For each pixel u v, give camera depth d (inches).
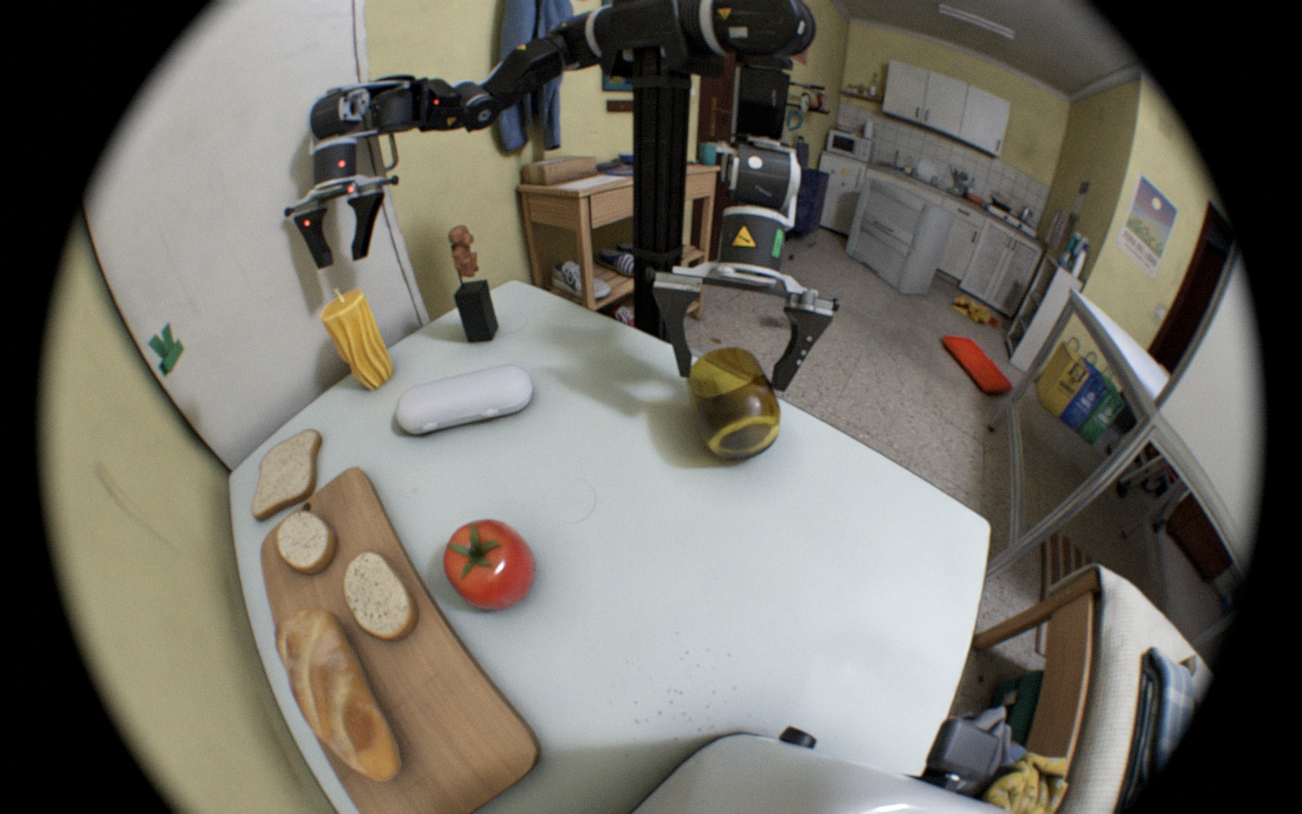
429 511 11.95
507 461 13.62
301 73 6.26
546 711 7.89
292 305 13.39
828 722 7.49
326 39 5.85
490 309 18.44
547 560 11.05
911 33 60.58
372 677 7.21
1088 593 15.17
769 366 64.62
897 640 8.90
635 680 8.65
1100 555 32.80
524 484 12.95
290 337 14.06
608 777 6.70
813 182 94.32
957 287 107.12
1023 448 51.92
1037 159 61.05
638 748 7.32
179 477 7.46
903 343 73.48
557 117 33.71
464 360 17.90
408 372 17.34
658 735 7.58
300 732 5.47
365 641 7.91
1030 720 15.96
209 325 9.19
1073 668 12.19
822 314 11.89
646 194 19.61
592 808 6.03
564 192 36.31
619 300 71.15
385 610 8.24
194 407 9.59
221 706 3.49
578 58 14.84
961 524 11.55
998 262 87.44
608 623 9.78
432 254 37.05
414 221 32.76
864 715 7.45
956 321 85.78
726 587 10.56
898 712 7.29
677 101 15.23
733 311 77.37
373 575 8.93
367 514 10.93
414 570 10.03
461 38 21.58
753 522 12.09
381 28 14.46
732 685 8.52
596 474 13.34
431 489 12.59
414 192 30.66
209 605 5.97
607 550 11.37
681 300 12.23
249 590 8.29
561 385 16.54
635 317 26.98
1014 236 77.22
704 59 12.37
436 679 7.61
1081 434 54.15
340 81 8.34
